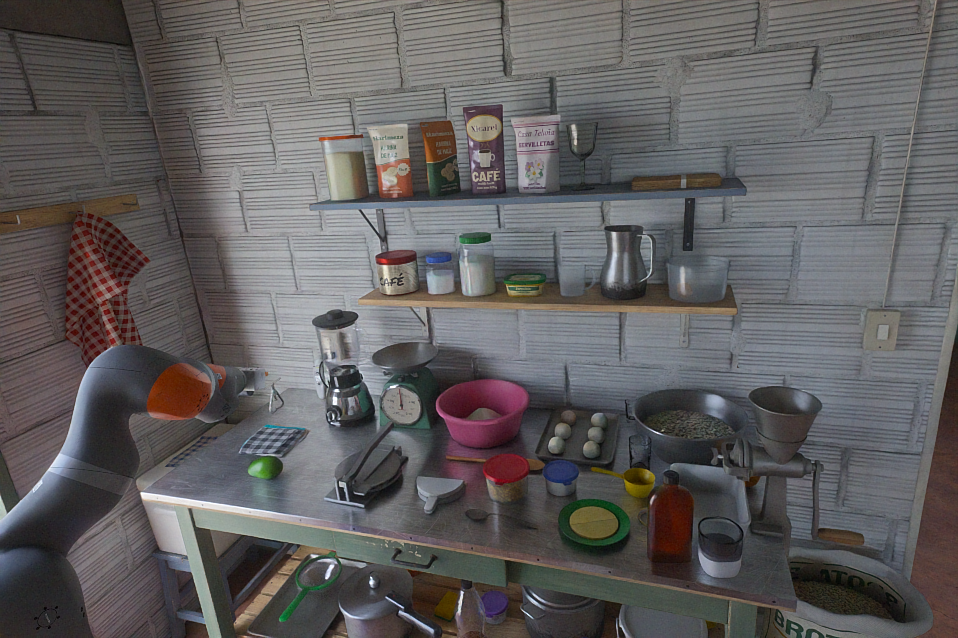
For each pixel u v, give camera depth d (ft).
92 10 6.226
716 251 5.431
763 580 3.978
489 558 4.627
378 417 6.631
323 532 5.214
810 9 4.645
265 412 6.983
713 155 5.180
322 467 5.722
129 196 6.600
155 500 5.552
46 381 5.870
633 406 5.556
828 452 5.718
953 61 4.490
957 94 4.542
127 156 6.631
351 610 5.845
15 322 5.596
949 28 4.451
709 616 4.233
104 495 3.612
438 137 5.545
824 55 4.720
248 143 6.626
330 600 6.690
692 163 5.257
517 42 5.386
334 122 6.206
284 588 6.900
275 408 6.999
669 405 5.867
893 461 5.563
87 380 3.800
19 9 5.573
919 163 4.750
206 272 7.428
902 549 5.803
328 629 6.320
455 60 5.616
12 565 3.311
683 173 5.300
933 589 7.306
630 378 6.106
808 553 5.890
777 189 5.113
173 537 6.858
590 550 4.353
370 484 5.160
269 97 6.354
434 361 6.796
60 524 3.567
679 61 5.011
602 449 5.632
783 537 4.439
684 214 5.398
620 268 5.194
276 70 6.232
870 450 5.598
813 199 5.054
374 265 6.652
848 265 5.138
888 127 4.735
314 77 6.115
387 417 6.307
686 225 5.422
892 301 5.144
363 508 5.046
